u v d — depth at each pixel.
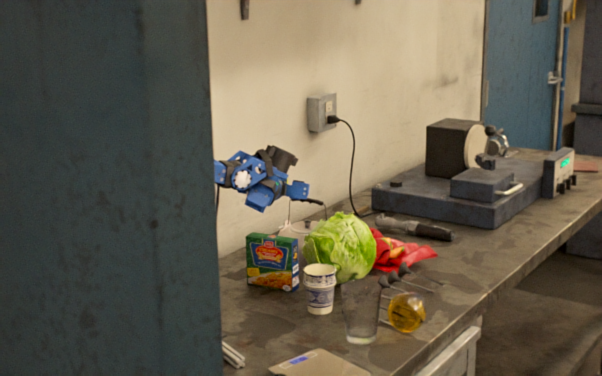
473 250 2.448
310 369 1.756
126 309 0.411
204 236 0.417
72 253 0.423
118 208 0.397
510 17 3.973
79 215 0.413
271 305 2.103
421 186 2.821
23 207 0.435
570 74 4.818
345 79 2.860
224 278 2.274
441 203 2.684
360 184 3.042
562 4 4.517
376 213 2.786
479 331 2.080
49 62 0.399
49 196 0.422
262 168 1.878
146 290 0.400
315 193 2.806
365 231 2.184
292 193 2.011
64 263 0.428
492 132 2.567
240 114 2.422
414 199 2.734
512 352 3.198
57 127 0.407
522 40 4.140
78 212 0.413
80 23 0.382
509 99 4.111
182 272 0.408
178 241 0.402
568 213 2.759
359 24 2.884
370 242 2.185
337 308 2.080
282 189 1.969
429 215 2.718
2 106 0.425
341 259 2.134
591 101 4.701
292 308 2.084
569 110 4.897
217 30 2.291
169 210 0.394
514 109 4.184
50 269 0.435
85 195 0.407
